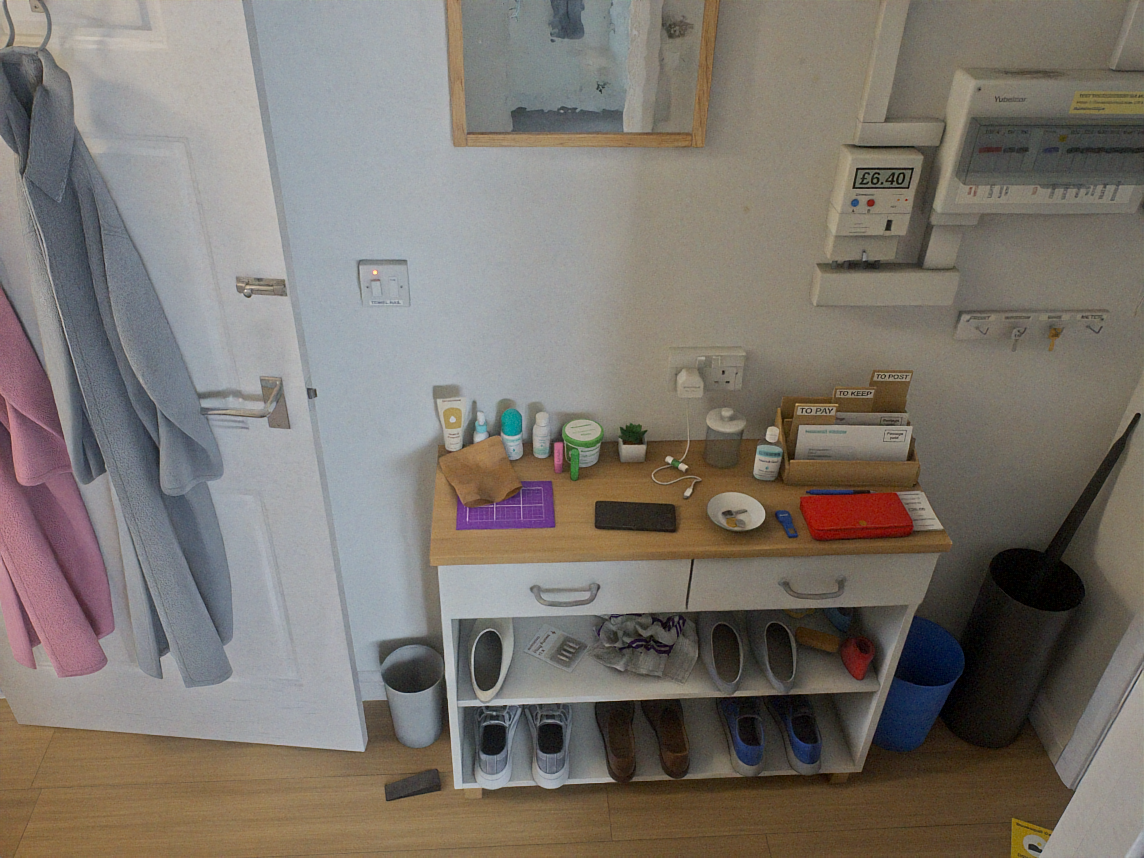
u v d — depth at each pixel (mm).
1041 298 1893
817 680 2078
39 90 1323
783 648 2134
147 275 1544
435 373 1904
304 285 1774
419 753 2325
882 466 1882
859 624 2192
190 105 1420
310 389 1727
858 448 1895
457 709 2027
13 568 1792
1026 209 1696
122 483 1666
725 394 1979
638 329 1875
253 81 1392
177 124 1438
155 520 1726
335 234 1720
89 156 1416
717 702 2354
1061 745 2314
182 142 1465
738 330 1891
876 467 1883
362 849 2126
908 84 1628
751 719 2304
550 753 2203
